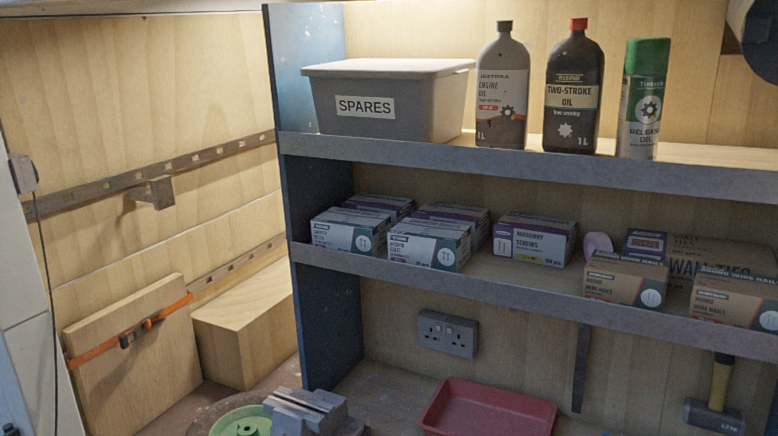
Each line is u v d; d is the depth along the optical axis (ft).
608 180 2.757
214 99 6.203
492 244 4.001
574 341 4.104
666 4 3.156
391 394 4.668
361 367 5.039
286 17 3.592
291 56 3.687
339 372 4.810
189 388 6.349
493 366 4.522
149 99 5.456
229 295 6.798
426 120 3.310
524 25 3.559
